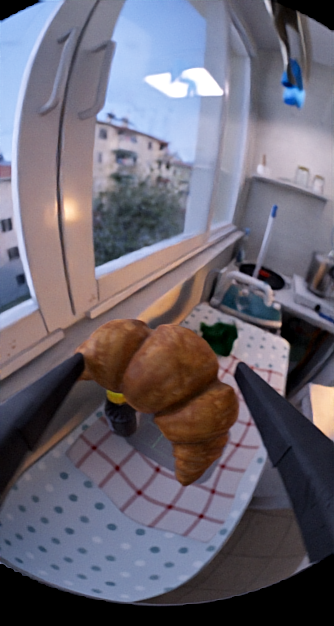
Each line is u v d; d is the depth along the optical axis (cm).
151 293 44.8
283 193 97.3
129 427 25.4
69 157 17.8
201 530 12.6
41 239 19.8
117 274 35.1
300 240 103.4
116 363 10.4
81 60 9.5
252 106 74.1
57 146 15.8
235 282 101.2
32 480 16.4
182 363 9.3
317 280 81.2
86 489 18.2
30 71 6.8
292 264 113.1
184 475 7.9
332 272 70.4
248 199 112.9
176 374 9.1
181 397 8.8
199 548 9.2
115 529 12.4
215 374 10.1
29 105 9.9
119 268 35.1
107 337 11.0
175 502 17.9
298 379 116.0
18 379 21.5
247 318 61.2
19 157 12.9
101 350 10.7
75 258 25.5
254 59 47.8
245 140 85.7
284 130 75.2
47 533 8.0
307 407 39.0
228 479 21.1
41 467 19.3
